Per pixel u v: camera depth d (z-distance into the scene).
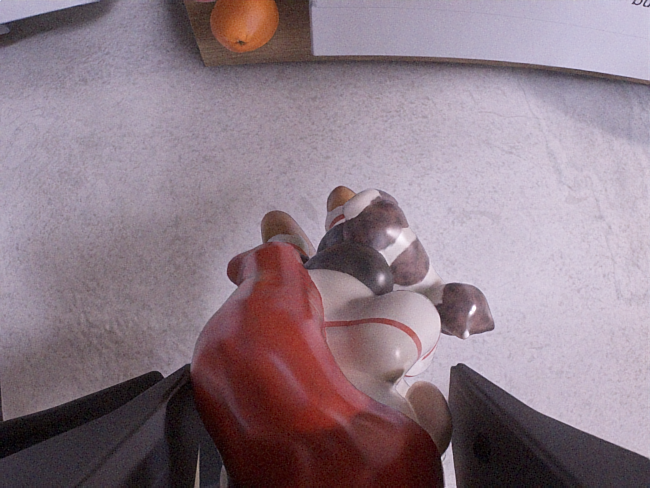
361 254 0.128
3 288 0.405
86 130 0.463
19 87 0.491
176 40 0.503
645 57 0.340
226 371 0.077
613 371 0.374
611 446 0.053
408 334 0.100
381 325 0.098
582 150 0.450
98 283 0.407
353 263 0.127
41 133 0.465
